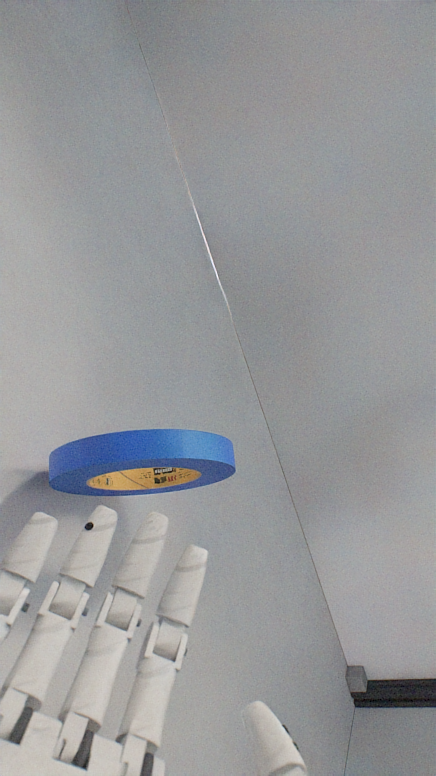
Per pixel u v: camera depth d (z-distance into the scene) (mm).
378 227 668
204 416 614
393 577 786
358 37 620
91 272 481
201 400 617
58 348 415
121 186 571
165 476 402
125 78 648
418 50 602
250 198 717
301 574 769
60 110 499
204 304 695
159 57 710
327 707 733
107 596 191
